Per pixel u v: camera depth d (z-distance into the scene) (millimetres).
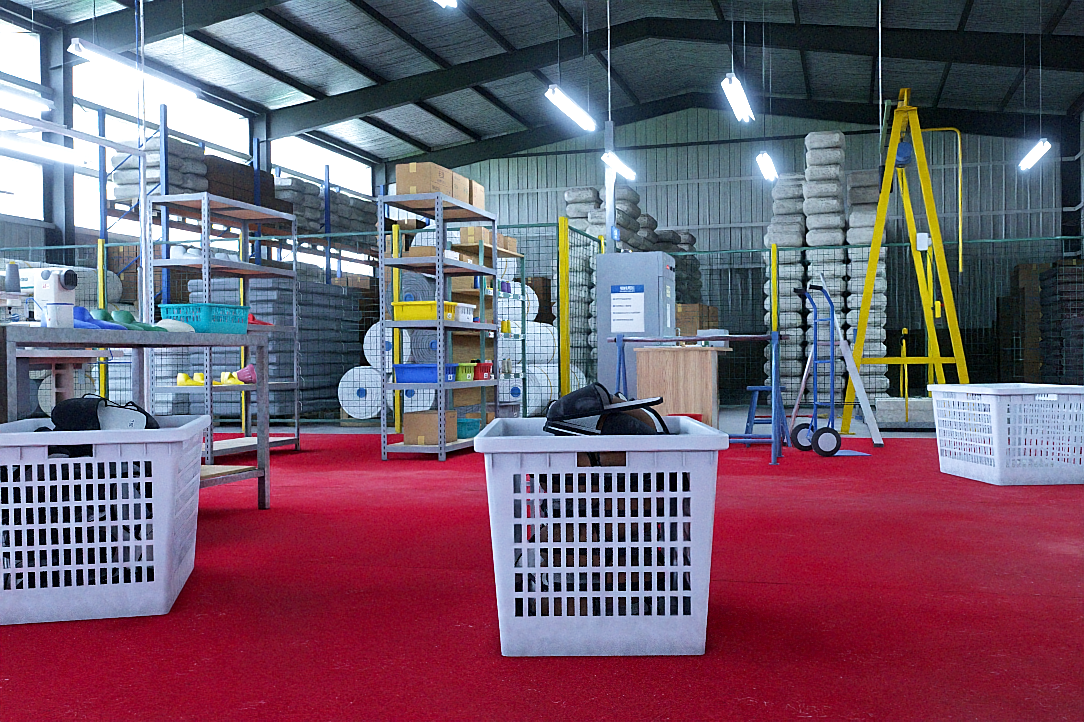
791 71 20892
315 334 11971
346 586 3233
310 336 11863
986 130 21708
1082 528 4160
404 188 7356
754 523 4361
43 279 6139
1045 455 5975
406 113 21855
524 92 21663
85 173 15818
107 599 2874
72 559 2848
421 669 2353
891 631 2633
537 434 3161
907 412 9434
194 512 3475
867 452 7514
